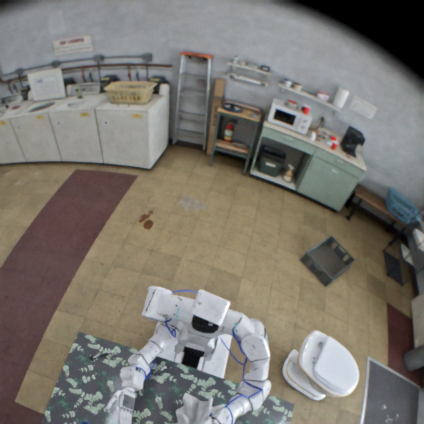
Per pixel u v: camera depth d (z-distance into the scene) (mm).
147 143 2437
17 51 1470
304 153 2354
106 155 2748
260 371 1205
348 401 2156
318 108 1632
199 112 2365
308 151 2023
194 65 1665
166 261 2507
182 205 2687
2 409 2243
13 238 2676
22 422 2213
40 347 2354
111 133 2382
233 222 2616
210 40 1245
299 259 2498
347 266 2313
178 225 2614
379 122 1317
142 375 1303
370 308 2361
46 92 2122
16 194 2880
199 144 2891
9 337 2390
